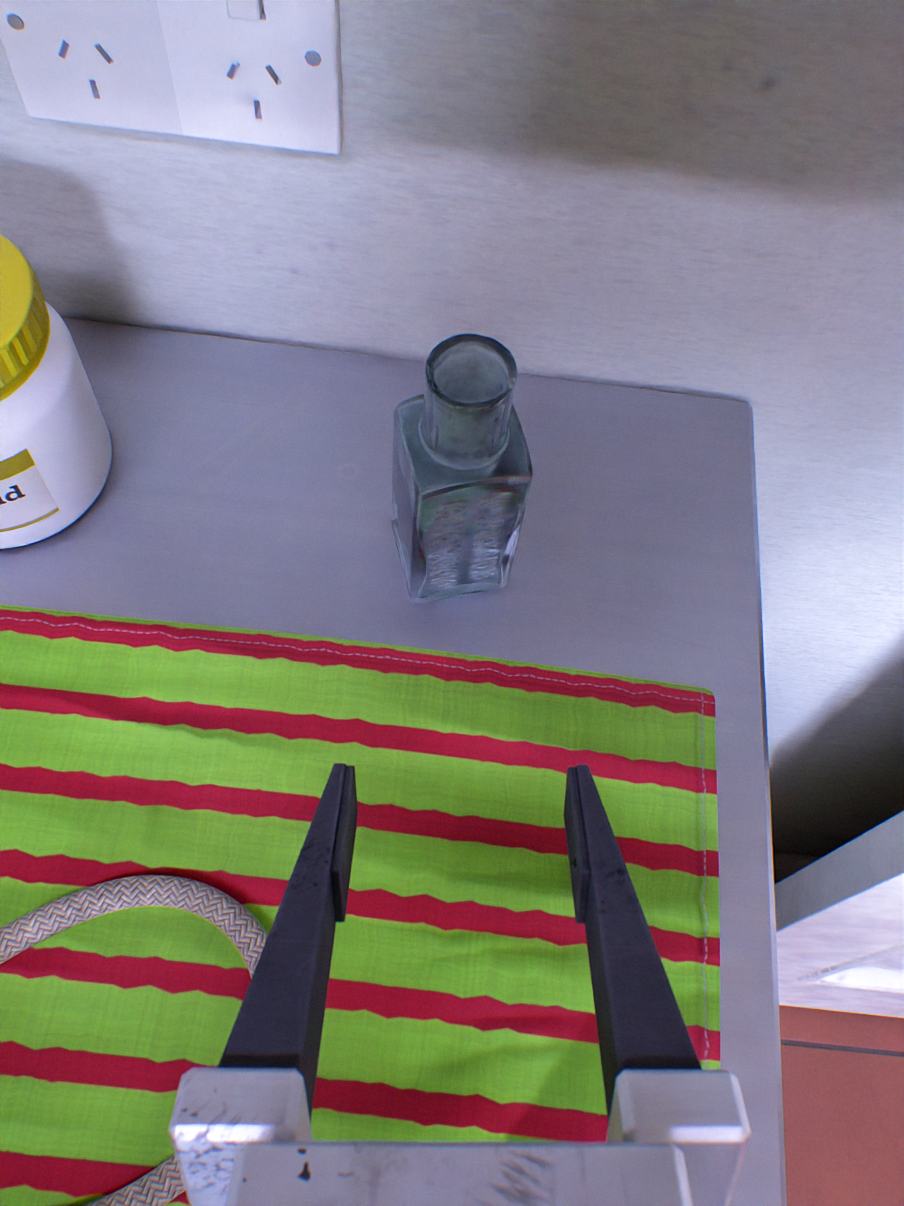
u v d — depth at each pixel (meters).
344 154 0.376
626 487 0.445
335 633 0.403
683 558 0.431
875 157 0.355
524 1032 0.339
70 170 0.395
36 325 0.345
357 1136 0.321
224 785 0.370
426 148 0.370
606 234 0.398
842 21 0.314
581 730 0.390
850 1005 1.146
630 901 0.195
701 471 0.452
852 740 0.852
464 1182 0.137
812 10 0.311
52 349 0.363
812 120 0.345
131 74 0.344
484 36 0.330
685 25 0.320
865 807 1.009
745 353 0.450
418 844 0.366
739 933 0.360
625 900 0.195
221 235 0.418
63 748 0.372
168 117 0.359
